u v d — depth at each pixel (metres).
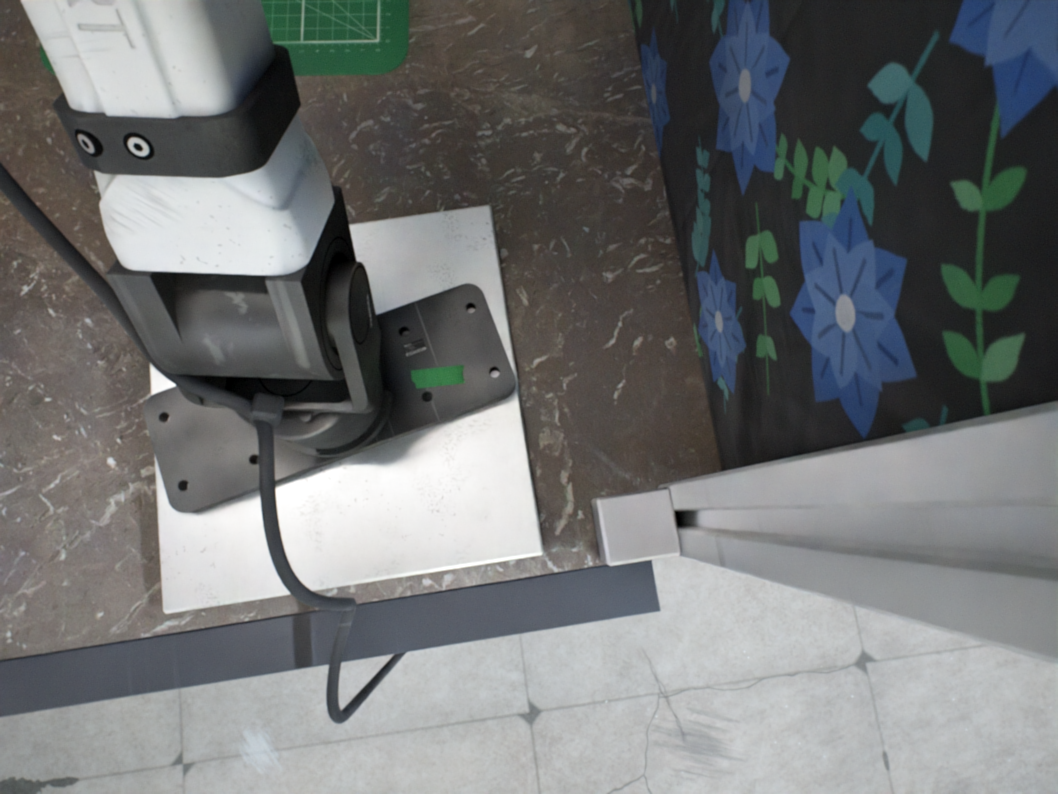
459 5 0.443
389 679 1.078
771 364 0.295
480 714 1.070
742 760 1.061
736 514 0.277
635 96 0.432
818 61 0.219
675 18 0.354
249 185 0.204
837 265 0.226
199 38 0.174
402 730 1.065
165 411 0.367
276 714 1.067
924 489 0.129
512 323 0.406
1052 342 0.142
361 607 0.379
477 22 0.441
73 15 0.167
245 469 0.362
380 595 0.377
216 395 0.277
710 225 0.347
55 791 1.045
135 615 0.375
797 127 0.239
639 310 0.408
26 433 0.392
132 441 0.391
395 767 1.055
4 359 0.399
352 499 0.369
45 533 0.382
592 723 1.069
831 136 0.218
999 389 0.160
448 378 0.371
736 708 1.074
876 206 0.199
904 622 1.099
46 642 0.372
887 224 0.194
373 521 0.367
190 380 0.274
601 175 0.423
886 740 1.068
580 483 0.389
